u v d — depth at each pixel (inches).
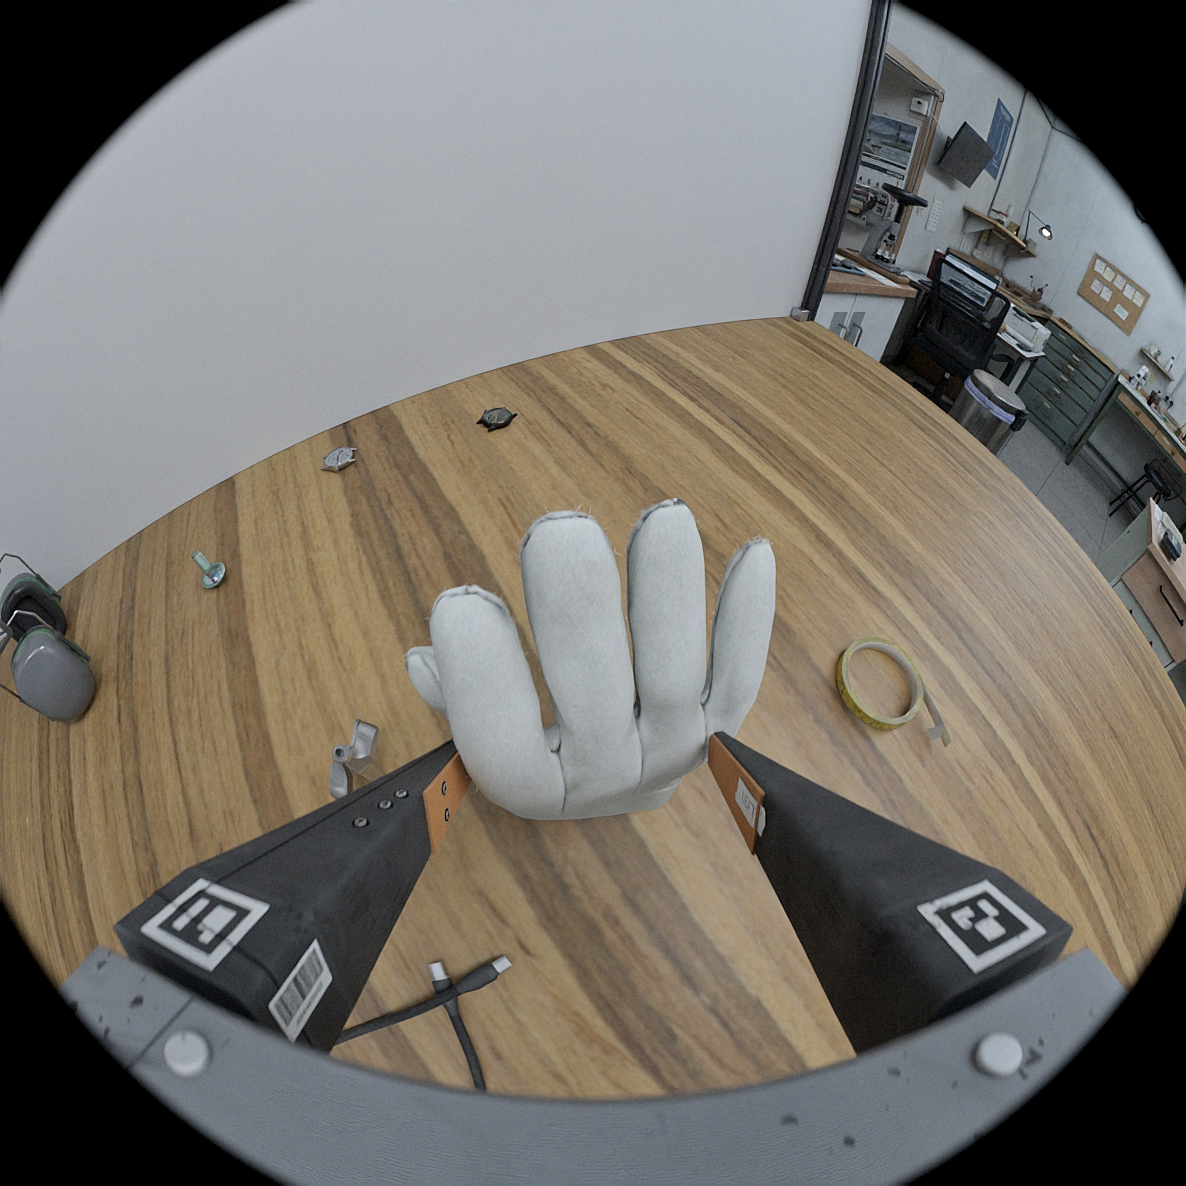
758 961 9.61
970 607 16.66
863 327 43.21
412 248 16.38
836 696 14.25
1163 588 25.69
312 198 11.90
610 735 5.63
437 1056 7.67
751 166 19.74
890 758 12.97
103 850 8.66
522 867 11.09
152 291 10.19
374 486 18.76
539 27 9.25
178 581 15.48
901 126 43.90
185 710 12.41
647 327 27.54
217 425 16.82
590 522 4.48
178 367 13.45
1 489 8.96
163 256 9.48
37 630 9.11
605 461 20.04
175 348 12.75
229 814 10.74
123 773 10.54
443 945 9.64
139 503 16.14
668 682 5.50
